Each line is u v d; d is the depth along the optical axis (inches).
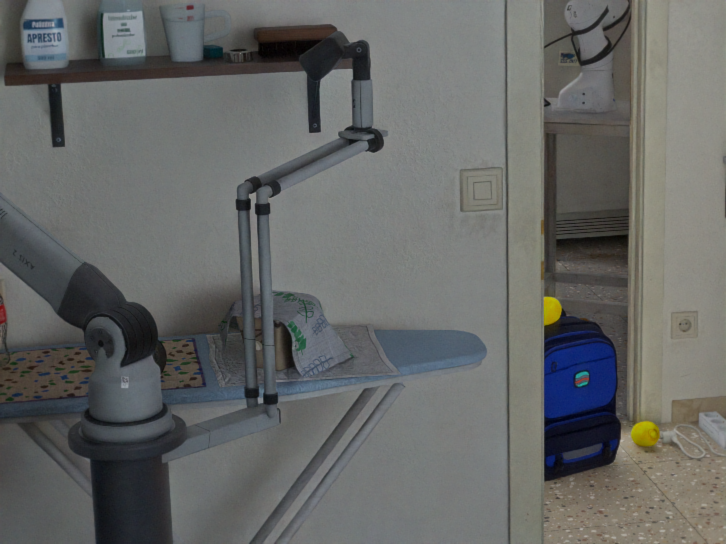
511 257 130.82
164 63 119.23
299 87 125.47
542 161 129.88
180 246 126.87
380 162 127.83
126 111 123.82
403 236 129.50
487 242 130.72
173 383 115.26
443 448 134.21
